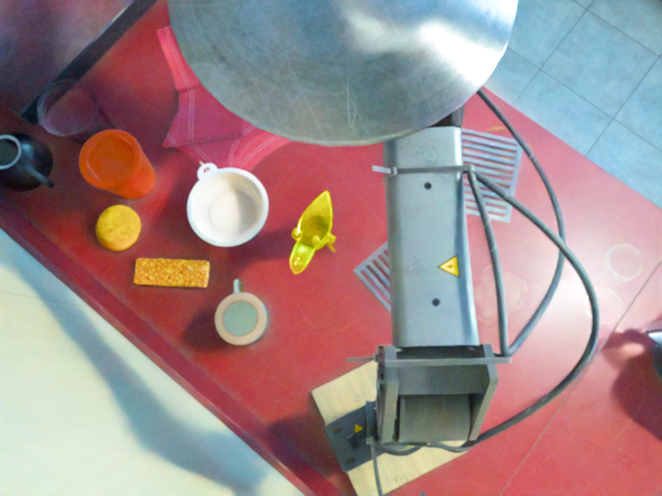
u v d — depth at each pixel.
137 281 0.850
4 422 0.345
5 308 0.516
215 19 0.349
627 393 0.817
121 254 0.875
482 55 0.345
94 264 0.872
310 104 0.336
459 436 0.418
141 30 0.963
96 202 0.895
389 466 0.782
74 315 0.656
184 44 0.351
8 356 0.431
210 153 0.908
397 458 0.785
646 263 0.860
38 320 0.552
